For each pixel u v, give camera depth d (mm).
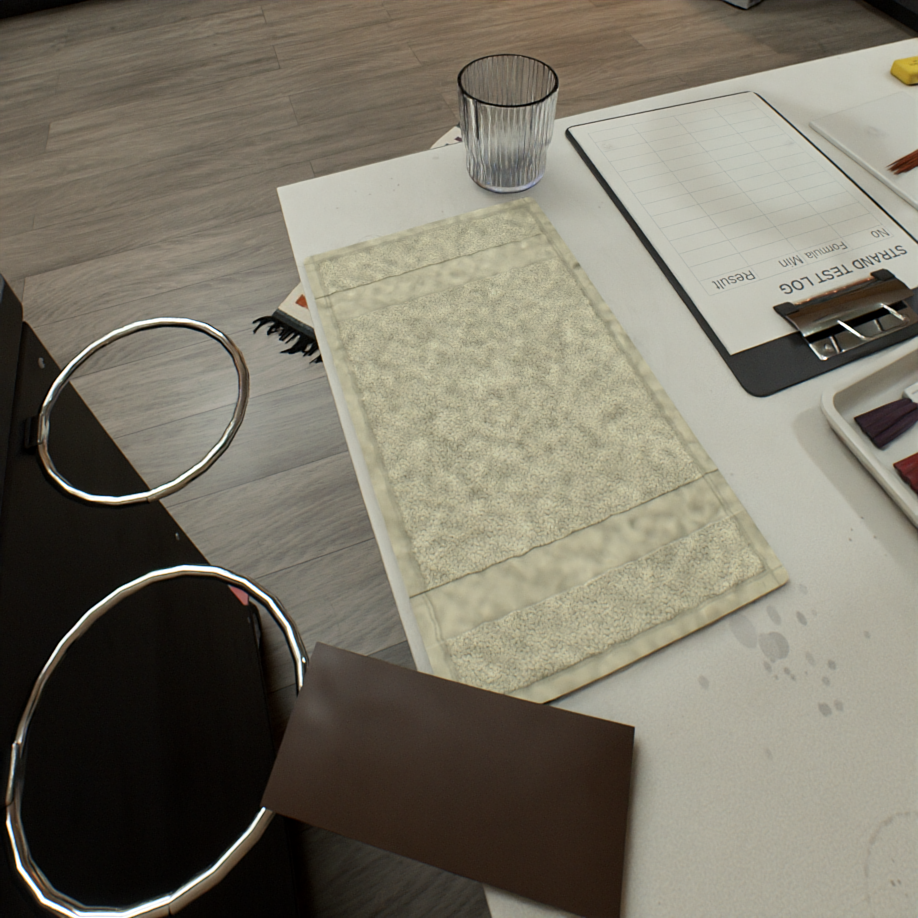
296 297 1537
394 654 997
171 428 1287
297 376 1385
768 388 444
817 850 268
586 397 440
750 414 433
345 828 268
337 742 290
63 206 1773
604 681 319
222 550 1113
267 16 2590
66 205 1776
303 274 526
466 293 506
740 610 343
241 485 1204
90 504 382
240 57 2355
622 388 445
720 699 311
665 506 384
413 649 331
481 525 377
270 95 2168
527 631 334
